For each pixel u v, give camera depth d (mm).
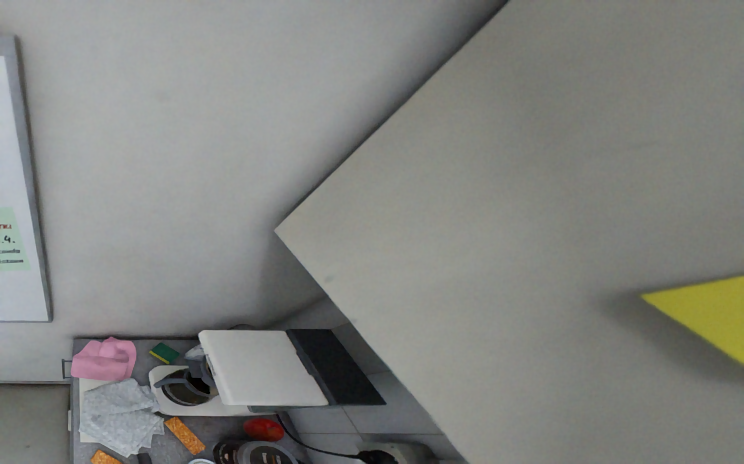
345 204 267
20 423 1482
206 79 220
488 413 174
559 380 149
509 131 168
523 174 162
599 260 139
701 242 116
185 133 260
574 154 146
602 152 138
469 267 183
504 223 169
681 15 121
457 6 181
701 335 112
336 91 227
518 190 164
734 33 111
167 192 325
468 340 183
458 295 188
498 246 171
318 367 404
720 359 113
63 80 222
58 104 238
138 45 201
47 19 189
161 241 408
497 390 171
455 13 184
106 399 634
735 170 110
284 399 380
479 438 178
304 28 192
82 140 268
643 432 127
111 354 751
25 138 255
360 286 252
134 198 334
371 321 242
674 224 121
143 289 546
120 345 761
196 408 635
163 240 406
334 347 426
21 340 865
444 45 199
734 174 111
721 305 109
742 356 105
